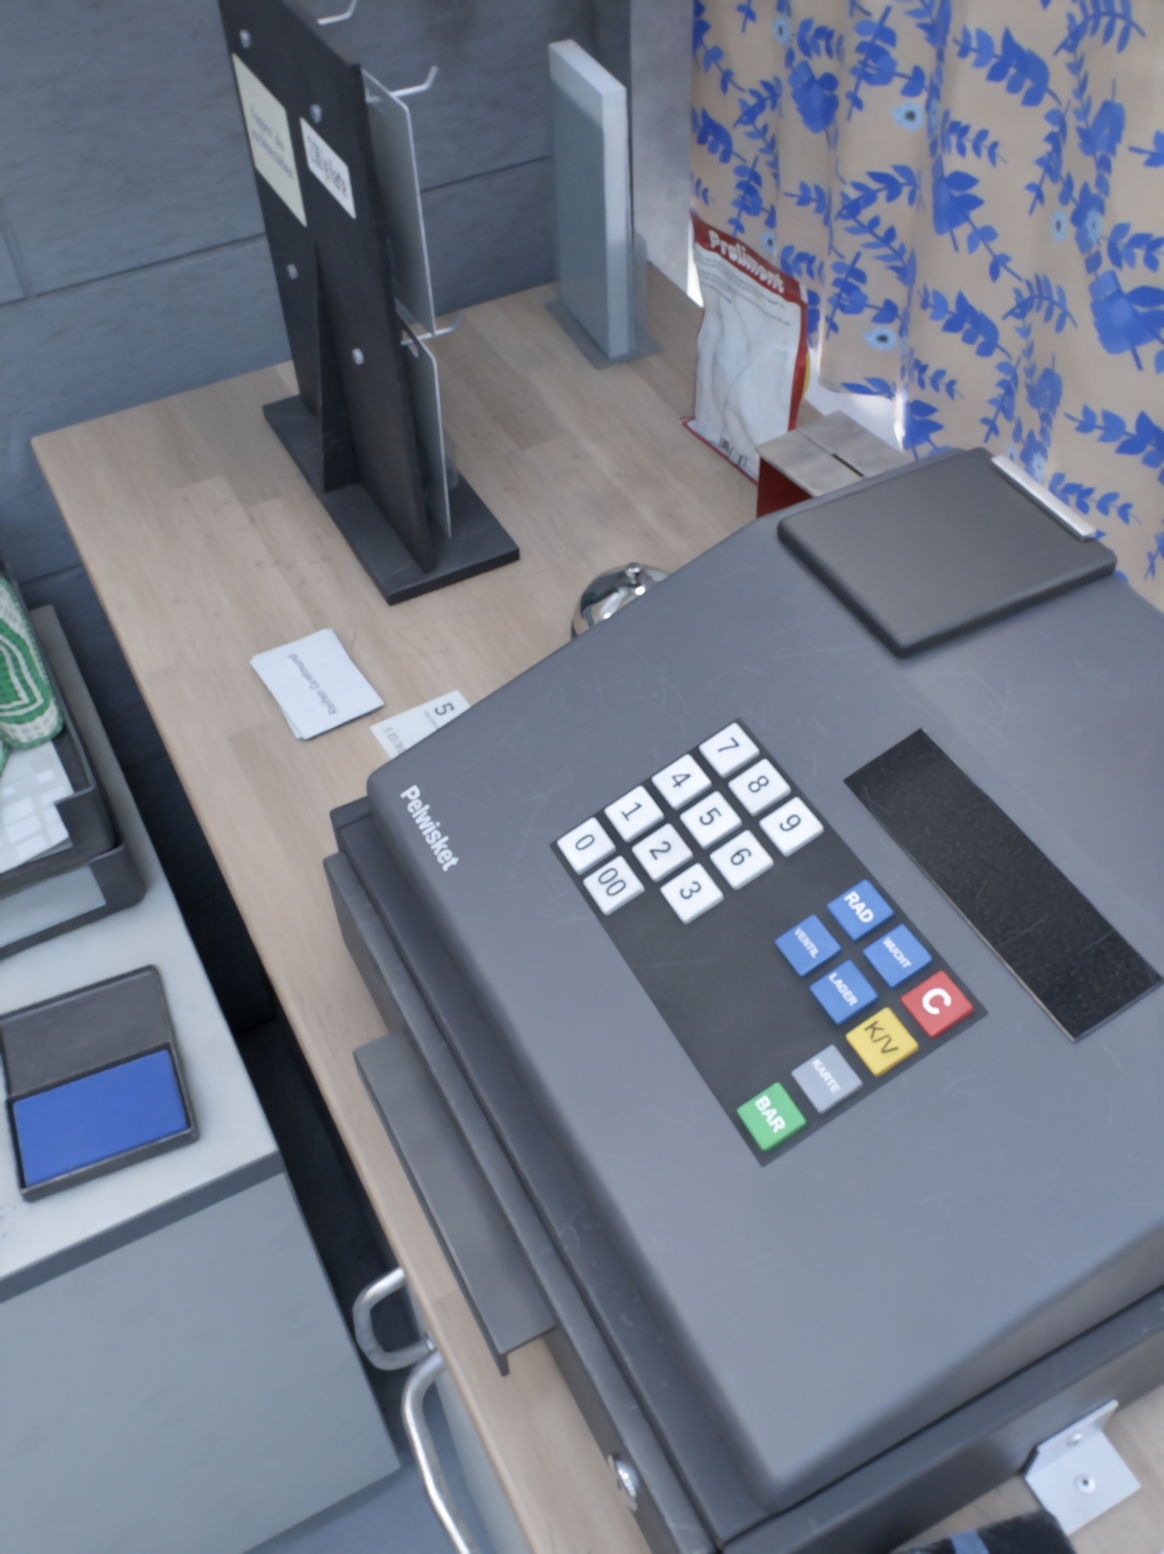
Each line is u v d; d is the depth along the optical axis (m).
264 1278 1.072
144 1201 0.907
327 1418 1.284
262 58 0.891
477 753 0.705
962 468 0.734
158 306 1.184
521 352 1.207
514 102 1.212
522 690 0.717
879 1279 0.518
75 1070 0.968
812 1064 0.564
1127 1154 0.515
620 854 0.647
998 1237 0.513
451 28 1.148
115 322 1.176
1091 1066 0.535
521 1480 0.619
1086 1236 0.505
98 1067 0.955
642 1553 0.599
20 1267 0.882
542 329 1.229
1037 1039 0.546
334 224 0.882
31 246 1.107
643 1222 0.556
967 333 1.065
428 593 1.007
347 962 0.802
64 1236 0.893
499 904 0.654
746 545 0.721
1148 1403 0.631
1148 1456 0.617
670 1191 0.559
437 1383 1.178
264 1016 1.857
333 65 0.772
